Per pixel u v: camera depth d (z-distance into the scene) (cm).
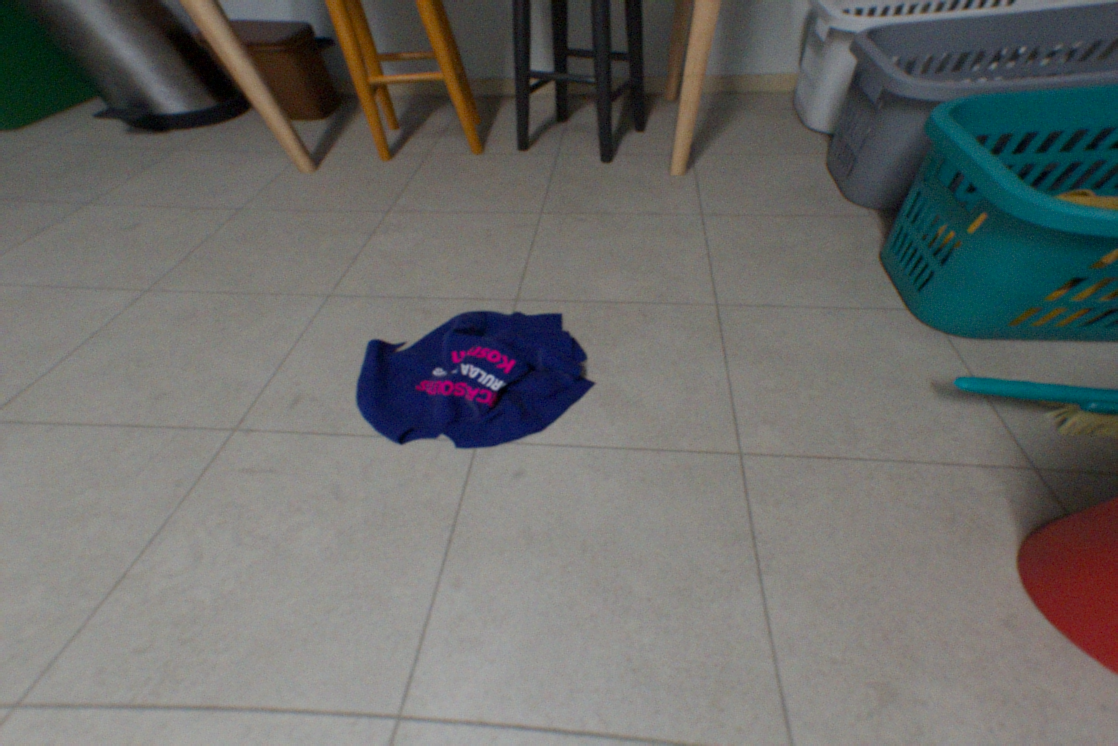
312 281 79.5
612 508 50.4
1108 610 36.8
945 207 60.0
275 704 40.1
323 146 116.8
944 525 48.1
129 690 41.4
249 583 46.5
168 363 67.4
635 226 87.8
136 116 115.9
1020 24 85.4
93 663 42.9
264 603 45.2
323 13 124.7
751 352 65.2
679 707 38.8
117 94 118.1
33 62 127.3
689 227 87.0
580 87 133.6
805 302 71.8
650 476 52.8
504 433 56.1
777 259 79.5
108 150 116.5
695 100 87.0
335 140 119.1
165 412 61.4
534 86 103.3
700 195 94.8
